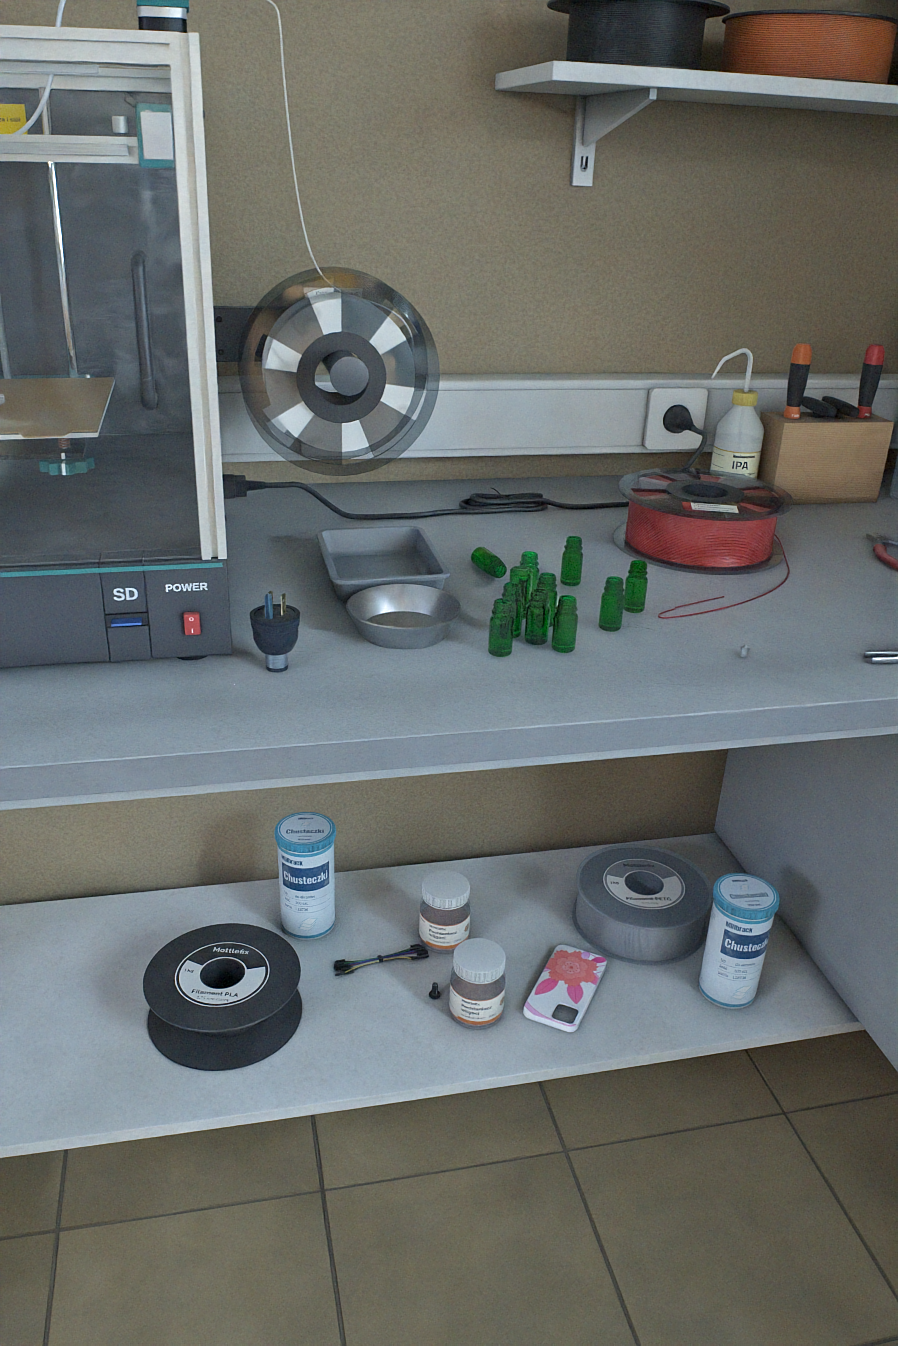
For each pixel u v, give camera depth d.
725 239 1.407
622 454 1.512
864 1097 1.528
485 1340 1.190
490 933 1.551
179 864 1.654
